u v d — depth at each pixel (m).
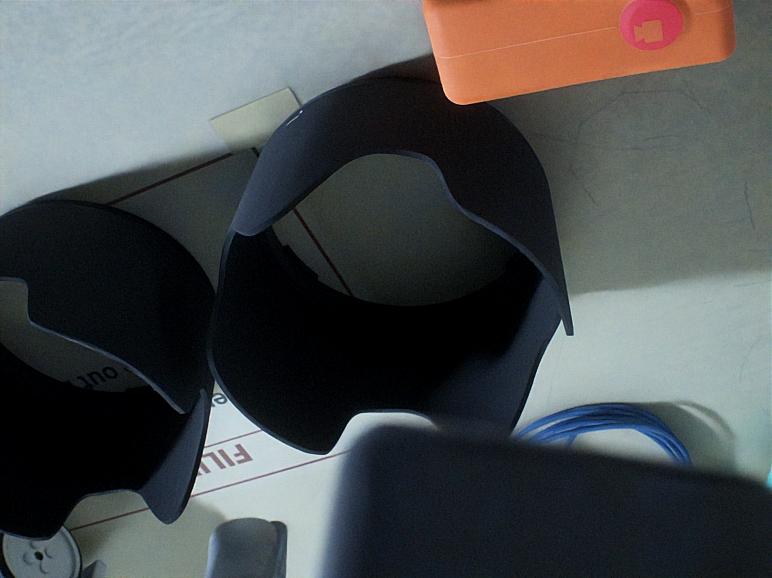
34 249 0.368
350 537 0.058
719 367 0.423
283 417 0.366
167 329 0.369
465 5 0.287
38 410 0.440
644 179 0.373
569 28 0.289
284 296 0.393
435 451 0.059
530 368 0.362
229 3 0.343
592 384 0.433
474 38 0.292
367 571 0.057
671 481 0.059
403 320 0.406
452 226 0.391
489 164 0.326
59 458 0.430
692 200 0.377
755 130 0.358
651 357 0.422
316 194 0.386
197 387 0.375
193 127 0.372
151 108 0.369
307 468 0.473
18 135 0.379
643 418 0.438
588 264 0.397
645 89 0.352
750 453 0.451
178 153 0.379
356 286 0.410
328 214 0.391
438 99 0.343
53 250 0.368
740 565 0.058
